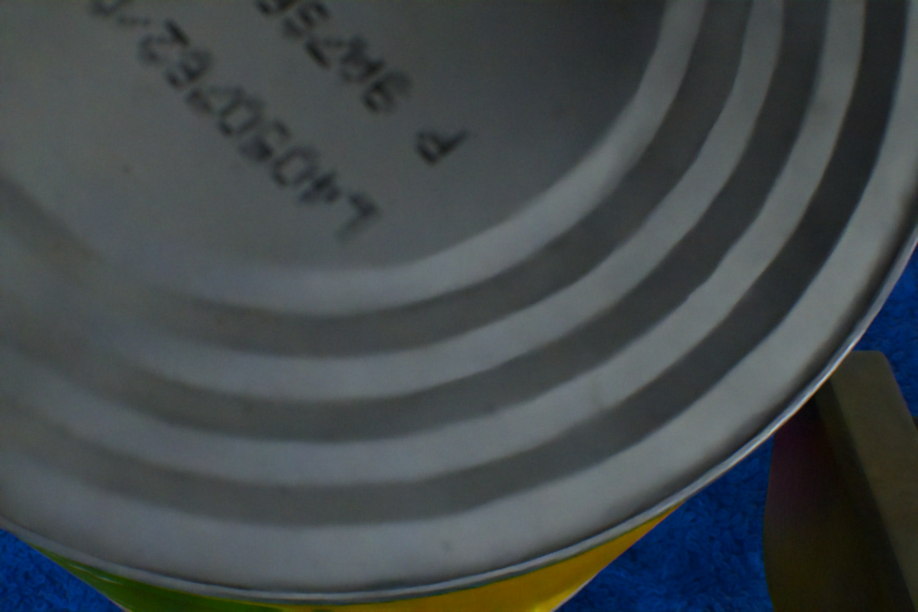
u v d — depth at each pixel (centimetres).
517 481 10.5
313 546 10.4
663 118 11.1
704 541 33.4
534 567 10.4
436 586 10.3
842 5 11.2
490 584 10.8
